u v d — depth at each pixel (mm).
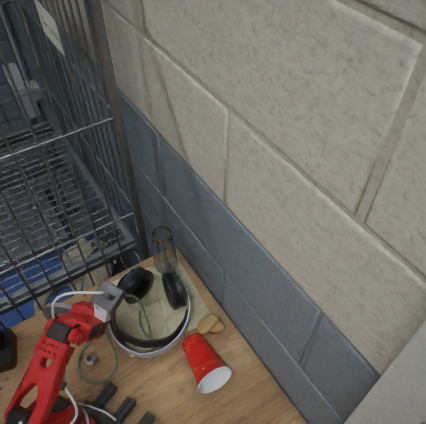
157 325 1014
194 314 1032
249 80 540
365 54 373
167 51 707
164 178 1012
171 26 658
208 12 554
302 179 533
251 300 863
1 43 2058
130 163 990
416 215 400
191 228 997
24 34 1842
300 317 704
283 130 524
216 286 1025
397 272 455
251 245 749
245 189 676
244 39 513
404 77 350
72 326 711
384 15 344
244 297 899
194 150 788
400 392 481
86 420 790
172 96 769
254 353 969
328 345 659
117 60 943
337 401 716
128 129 1098
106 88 838
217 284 1011
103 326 759
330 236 532
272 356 894
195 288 1080
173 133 842
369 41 364
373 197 443
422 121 352
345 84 407
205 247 969
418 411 466
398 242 435
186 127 774
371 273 494
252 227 713
